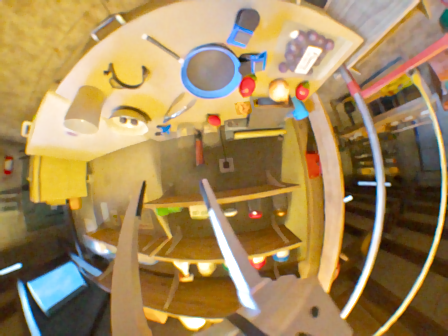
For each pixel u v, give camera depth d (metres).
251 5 0.074
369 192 1.871
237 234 0.587
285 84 0.258
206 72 0.230
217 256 0.403
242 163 0.643
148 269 0.557
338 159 0.293
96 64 0.085
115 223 0.590
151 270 0.557
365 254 0.452
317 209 0.576
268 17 0.095
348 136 1.264
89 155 0.474
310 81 0.271
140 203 0.052
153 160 0.643
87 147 0.371
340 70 0.193
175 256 0.396
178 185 0.629
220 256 0.402
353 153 3.014
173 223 0.605
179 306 0.322
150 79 0.202
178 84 0.254
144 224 0.598
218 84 0.285
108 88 0.160
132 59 0.126
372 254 0.130
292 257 0.581
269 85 0.309
